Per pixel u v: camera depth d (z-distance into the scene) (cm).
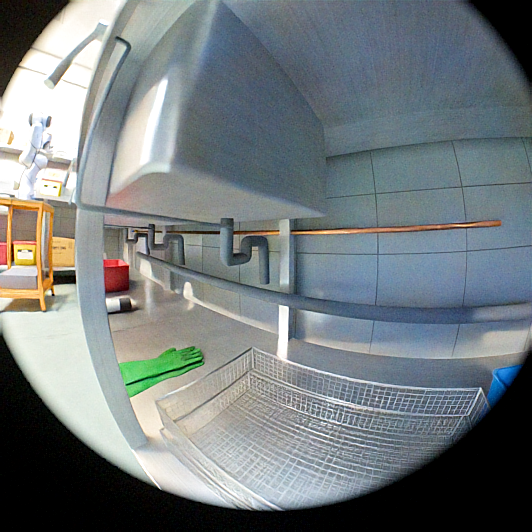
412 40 16.3
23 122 89.1
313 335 62.0
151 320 67.0
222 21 14.6
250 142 19.4
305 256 67.7
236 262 49.2
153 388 29.8
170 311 80.4
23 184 63.4
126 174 13.8
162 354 43.3
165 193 19.2
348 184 61.1
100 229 18.9
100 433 17.8
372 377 35.4
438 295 40.7
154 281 131.8
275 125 24.0
